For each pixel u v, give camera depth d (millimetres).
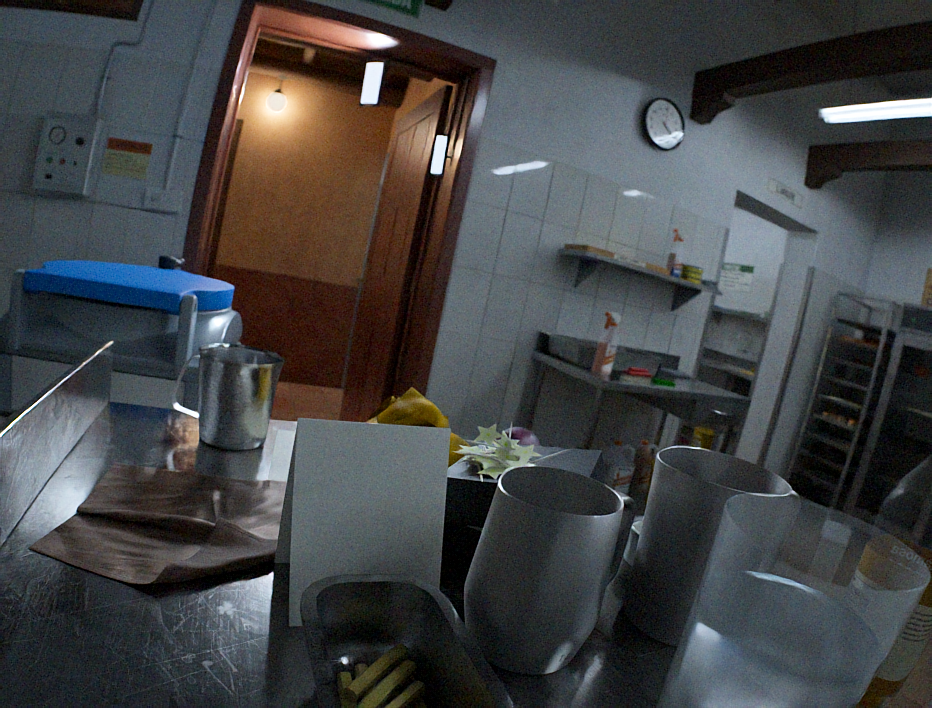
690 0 2575
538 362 2682
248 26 1791
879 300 3177
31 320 975
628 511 454
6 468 354
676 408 2449
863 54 1745
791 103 3058
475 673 295
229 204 3923
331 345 4525
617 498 414
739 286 5106
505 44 2240
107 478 511
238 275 4080
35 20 1436
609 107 2525
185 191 1868
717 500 418
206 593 387
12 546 347
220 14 1745
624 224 2708
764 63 2245
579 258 2628
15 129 1520
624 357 2455
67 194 1675
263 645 349
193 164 1856
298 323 4368
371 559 415
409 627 373
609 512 425
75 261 1225
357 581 363
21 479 389
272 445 740
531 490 456
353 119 4154
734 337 5109
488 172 2354
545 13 2275
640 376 2302
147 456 595
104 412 685
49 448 466
